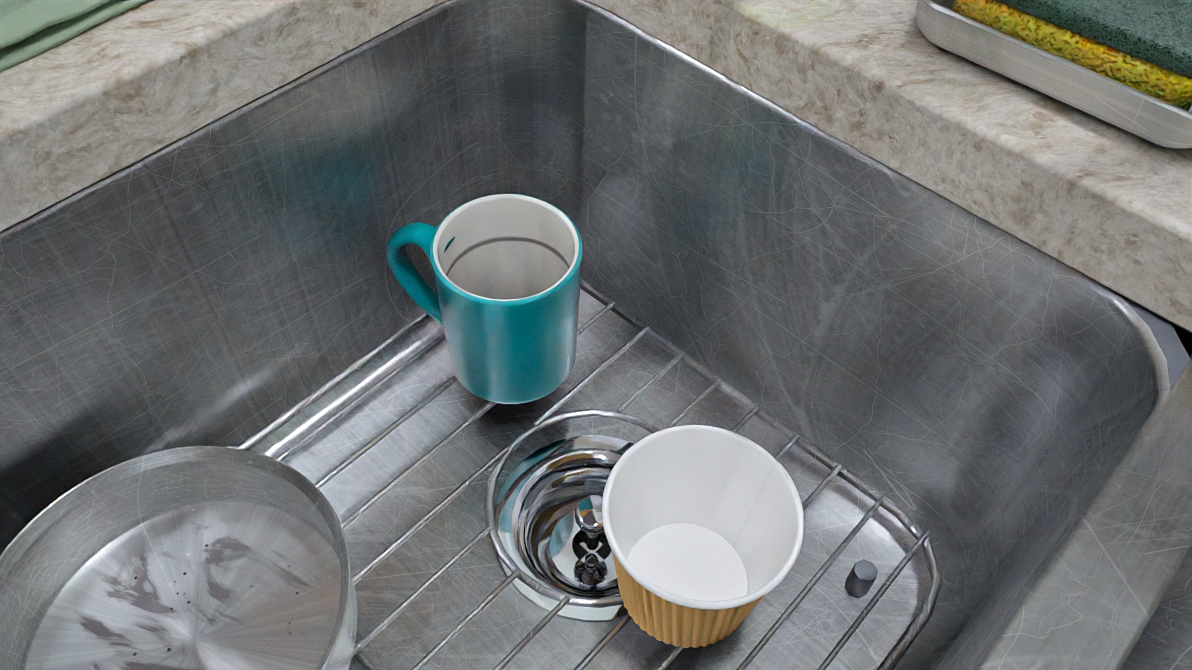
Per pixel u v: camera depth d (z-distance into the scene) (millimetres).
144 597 467
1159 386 349
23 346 410
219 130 422
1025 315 409
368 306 574
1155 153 365
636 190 550
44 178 374
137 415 482
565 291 488
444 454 562
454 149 552
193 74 397
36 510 468
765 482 449
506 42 518
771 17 414
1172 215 344
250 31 405
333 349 571
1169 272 353
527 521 549
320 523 477
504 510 540
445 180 561
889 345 478
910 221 423
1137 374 364
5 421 425
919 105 385
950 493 511
